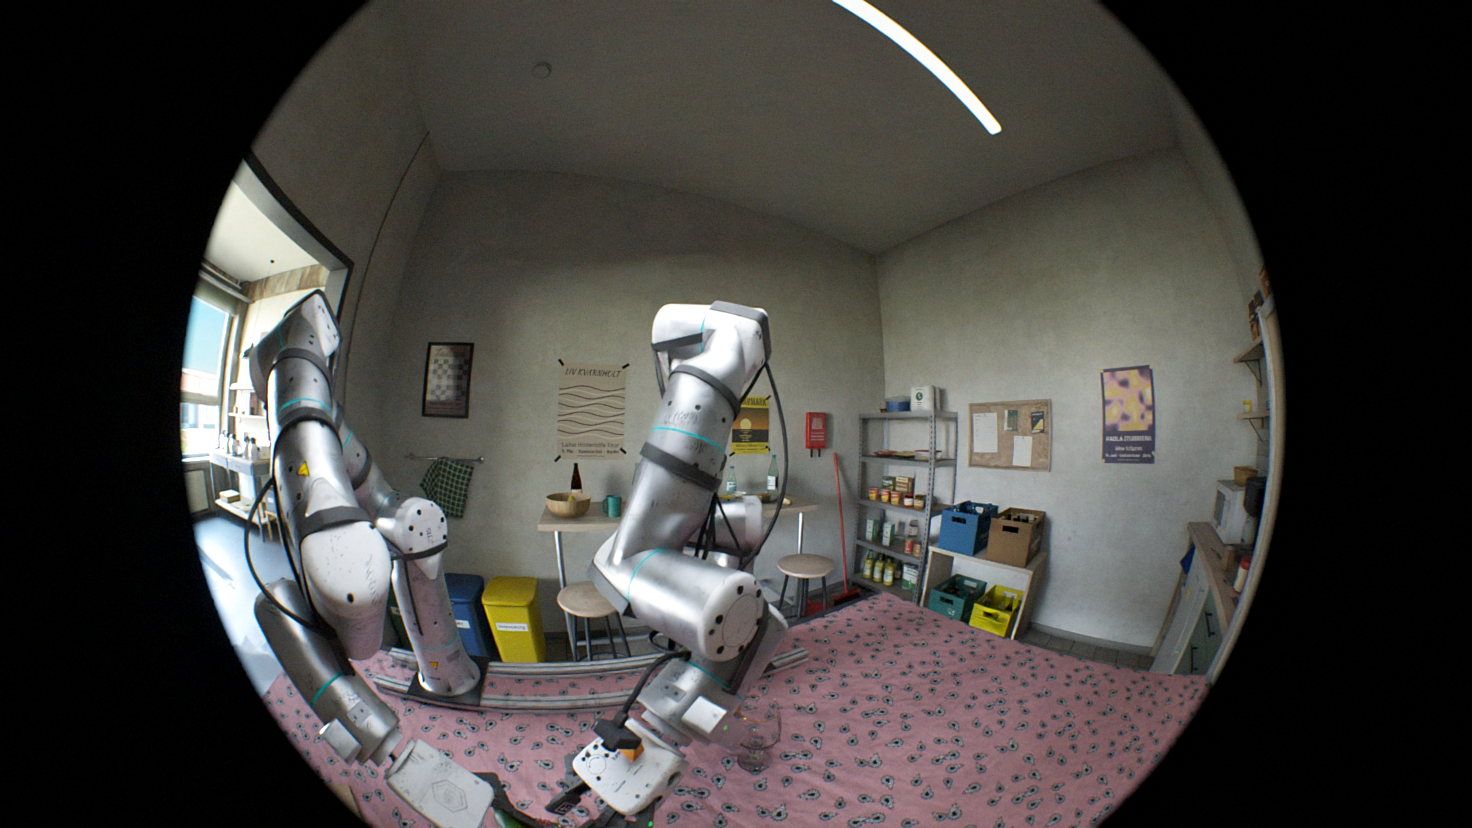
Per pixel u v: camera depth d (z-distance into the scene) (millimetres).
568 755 215
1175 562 543
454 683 367
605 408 2003
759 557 2430
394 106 545
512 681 498
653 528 377
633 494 396
